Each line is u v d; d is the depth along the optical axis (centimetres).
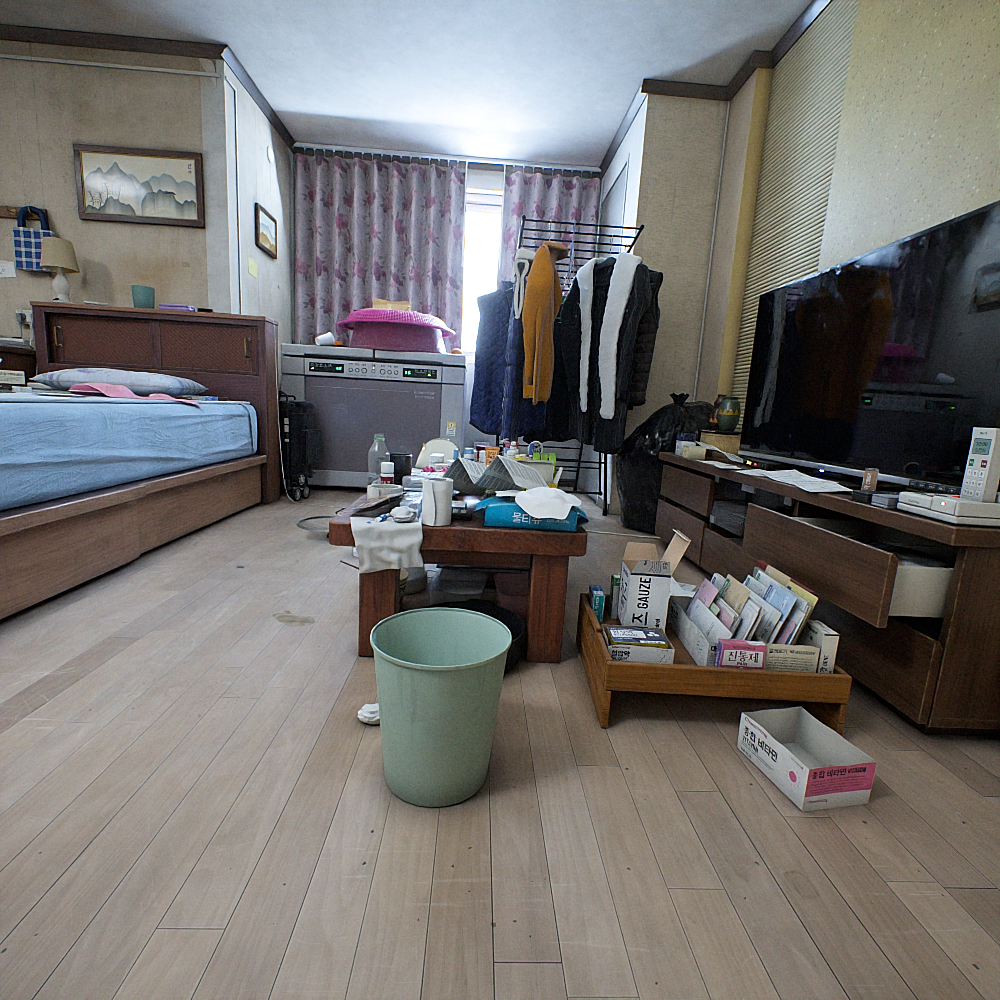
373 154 377.8
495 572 180.9
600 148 353.6
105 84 274.4
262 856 70.0
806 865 73.7
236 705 103.3
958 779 93.9
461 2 232.5
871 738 104.8
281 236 363.1
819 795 84.0
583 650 128.1
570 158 370.1
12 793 78.1
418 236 385.5
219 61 274.8
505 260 392.4
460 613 94.1
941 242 121.2
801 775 83.9
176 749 89.7
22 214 278.9
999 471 95.6
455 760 78.5
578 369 280.7
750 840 77.5
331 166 378.3
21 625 131.5
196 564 184.9
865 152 185.0
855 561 106.0
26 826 72.5
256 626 138.7
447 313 390.5
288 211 373.5
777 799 86.2
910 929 65.1
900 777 93.5
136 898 63.2
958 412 114.8
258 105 316.5
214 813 76.6
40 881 64.7
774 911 66.4
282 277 368.5
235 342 279.2
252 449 275.3
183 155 279.6
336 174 371.3
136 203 283.4
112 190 281.8
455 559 124.8
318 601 158.1
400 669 75.0
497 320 302.1
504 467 135.5
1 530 125.1
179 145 280.8
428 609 93.8
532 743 97.0
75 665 114.4
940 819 83.9
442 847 73.1
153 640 127.7
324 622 143.6
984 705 103.1
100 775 82.7
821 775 83.3
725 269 280.3
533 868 70.6
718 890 68.9
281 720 99.4
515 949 59.9
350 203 383.1
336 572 185.2
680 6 227.4
